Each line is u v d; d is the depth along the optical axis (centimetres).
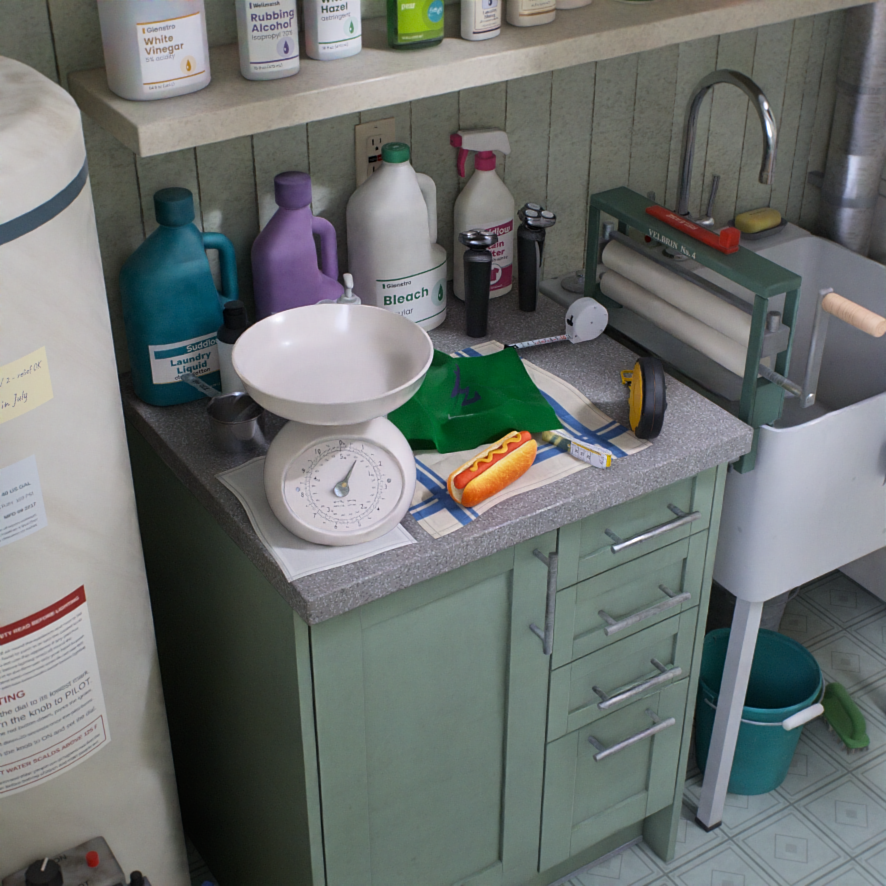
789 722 242.9
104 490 156.6
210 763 221.9
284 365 173.9
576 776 218.5
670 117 242.8
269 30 174.8
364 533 169.1
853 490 219.9
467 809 206.9
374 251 205.9
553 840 222.1
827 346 263.1
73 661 159.6
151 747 180.3
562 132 231.3
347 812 190.7
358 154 211.1
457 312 222.6
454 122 218.5
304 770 182.0
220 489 181.2
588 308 211.2
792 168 266.1
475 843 212.1
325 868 194.2
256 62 176.5
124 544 164.0
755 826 252.3
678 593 209.5
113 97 173.1
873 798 257.8
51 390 143.3
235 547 178.6
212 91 174.8
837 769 263.9
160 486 199.2
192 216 189.1
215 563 187.9
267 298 203.0
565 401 199.3
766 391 199.9
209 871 244.2
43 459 145.5
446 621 184.5
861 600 306.0
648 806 233.0
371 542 171.3
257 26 174.0
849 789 259.7
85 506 153.5
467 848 211.6
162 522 203.9
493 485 176.5
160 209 187.2
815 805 256.4
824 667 287.8
